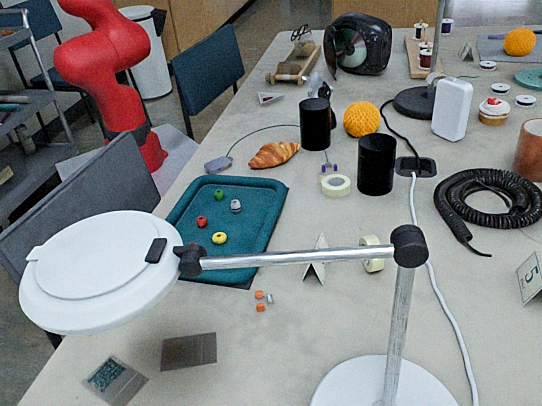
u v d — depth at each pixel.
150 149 1.253
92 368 0.595
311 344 0.594
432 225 0.766
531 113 1.060
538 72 1.226
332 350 0.584
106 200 0.923
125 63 1.117
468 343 0.575
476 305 0.622
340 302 0.648
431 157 0.942
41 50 2.752
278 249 0.751
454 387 0.529
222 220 0.816
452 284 0.657
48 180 2.466
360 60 1.306
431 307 0.626
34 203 2.290
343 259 0.337
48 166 2.282
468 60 1.370
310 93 1.246
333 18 3.637
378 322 0.614
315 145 0.994
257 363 0.578
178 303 0.674
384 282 0.671
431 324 0.603
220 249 0.752
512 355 0.556
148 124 1.235
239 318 0.640
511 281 0.651
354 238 0.757
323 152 0.998
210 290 0.689
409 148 0.979
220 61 1.603
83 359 0.607
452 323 0.597
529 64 1.303
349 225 0.786
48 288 0.337
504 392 0.519
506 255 0.694
